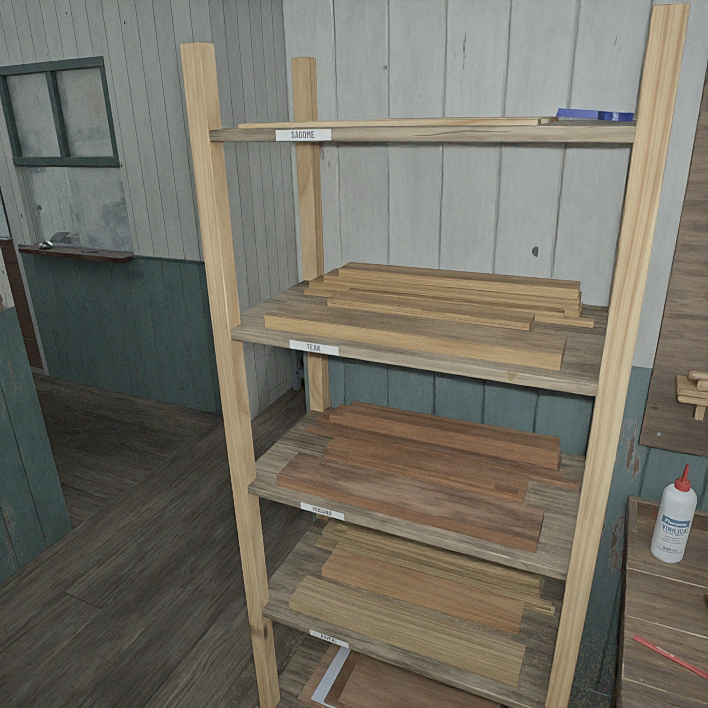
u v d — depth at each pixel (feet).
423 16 4.258
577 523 3.467
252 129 3.445
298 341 3.854
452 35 4.223
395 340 3.688
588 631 5.598
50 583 7.834
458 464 4.611
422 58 4.367
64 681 6.439
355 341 3.806
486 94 4.273
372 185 4.896
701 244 3.987
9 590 7.720
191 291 11.276
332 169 4.993
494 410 5.173
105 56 10.212
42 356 14.070
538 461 4.609
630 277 2.858
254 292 11.393
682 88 3.760
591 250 4.359
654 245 4.166
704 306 4.117
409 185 4.764
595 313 4.209
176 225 10.901
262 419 11.972
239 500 4.653
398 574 5.314
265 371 12.186
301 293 4.837
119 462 10.595
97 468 10.425
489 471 4.511
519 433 4.797
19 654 6.776
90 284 12.395
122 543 8.567
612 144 4.048
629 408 4.663
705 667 3.297
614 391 3.093
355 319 3.909
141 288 11.806
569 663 3.868
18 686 6.381
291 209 12.221
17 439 7.794
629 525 4.466
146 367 12.586
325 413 5.497
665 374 4.396
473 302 4.254
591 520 3.421
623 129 2.652
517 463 4.637
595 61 3.911
